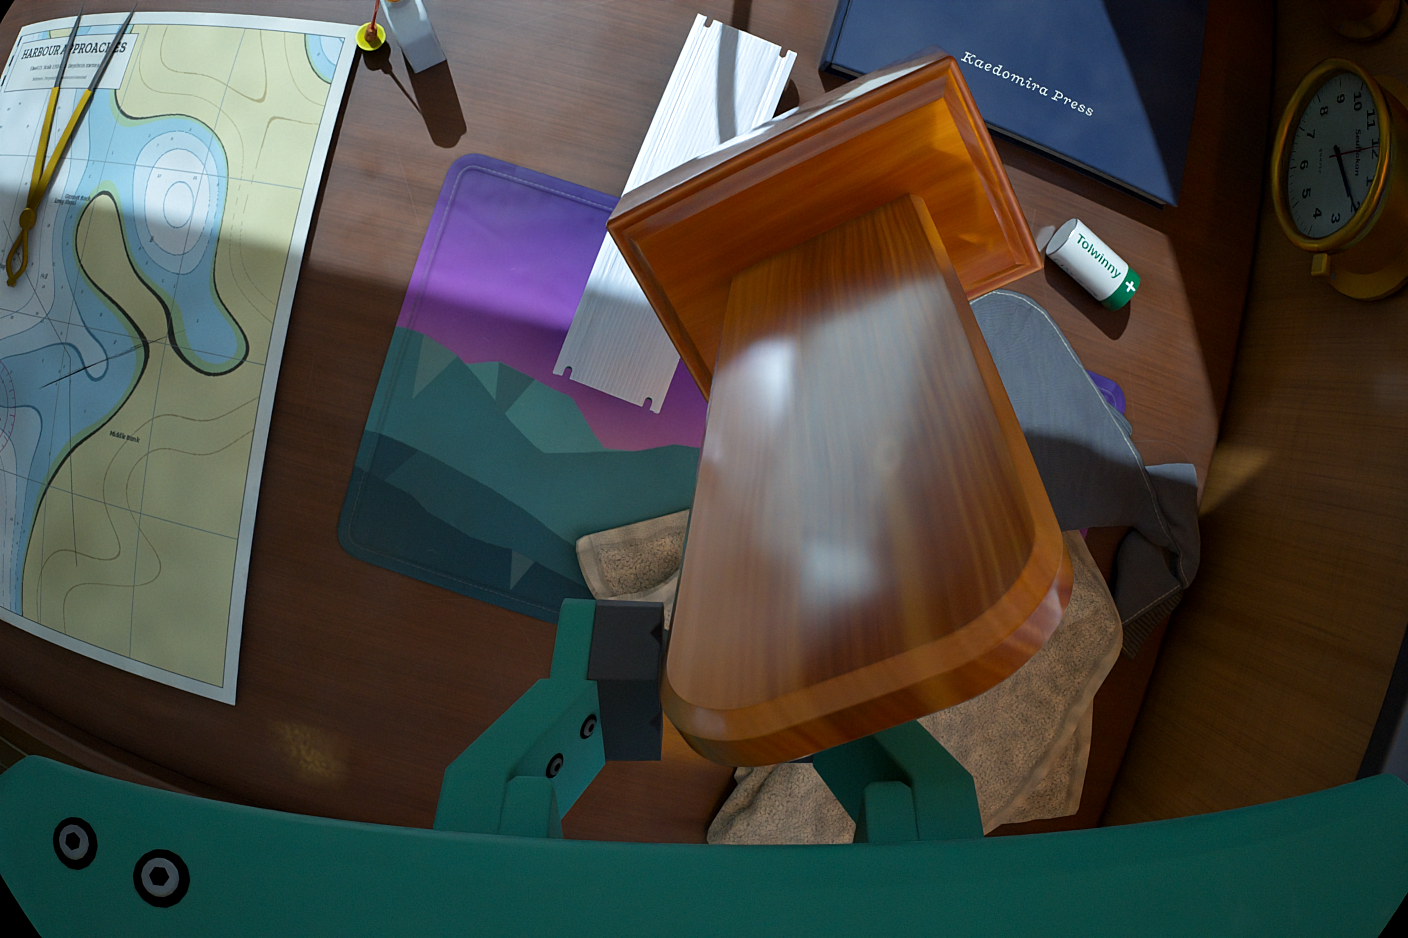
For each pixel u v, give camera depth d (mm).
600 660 135
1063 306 527
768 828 504
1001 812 529
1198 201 532
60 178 461
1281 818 99
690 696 122
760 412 180
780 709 113
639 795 524
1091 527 538
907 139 239
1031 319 524
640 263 265
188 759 499
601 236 501
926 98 235
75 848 92
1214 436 543
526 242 497
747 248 256
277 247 479
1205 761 479
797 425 169
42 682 486
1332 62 404
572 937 92
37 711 478
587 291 473
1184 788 489
